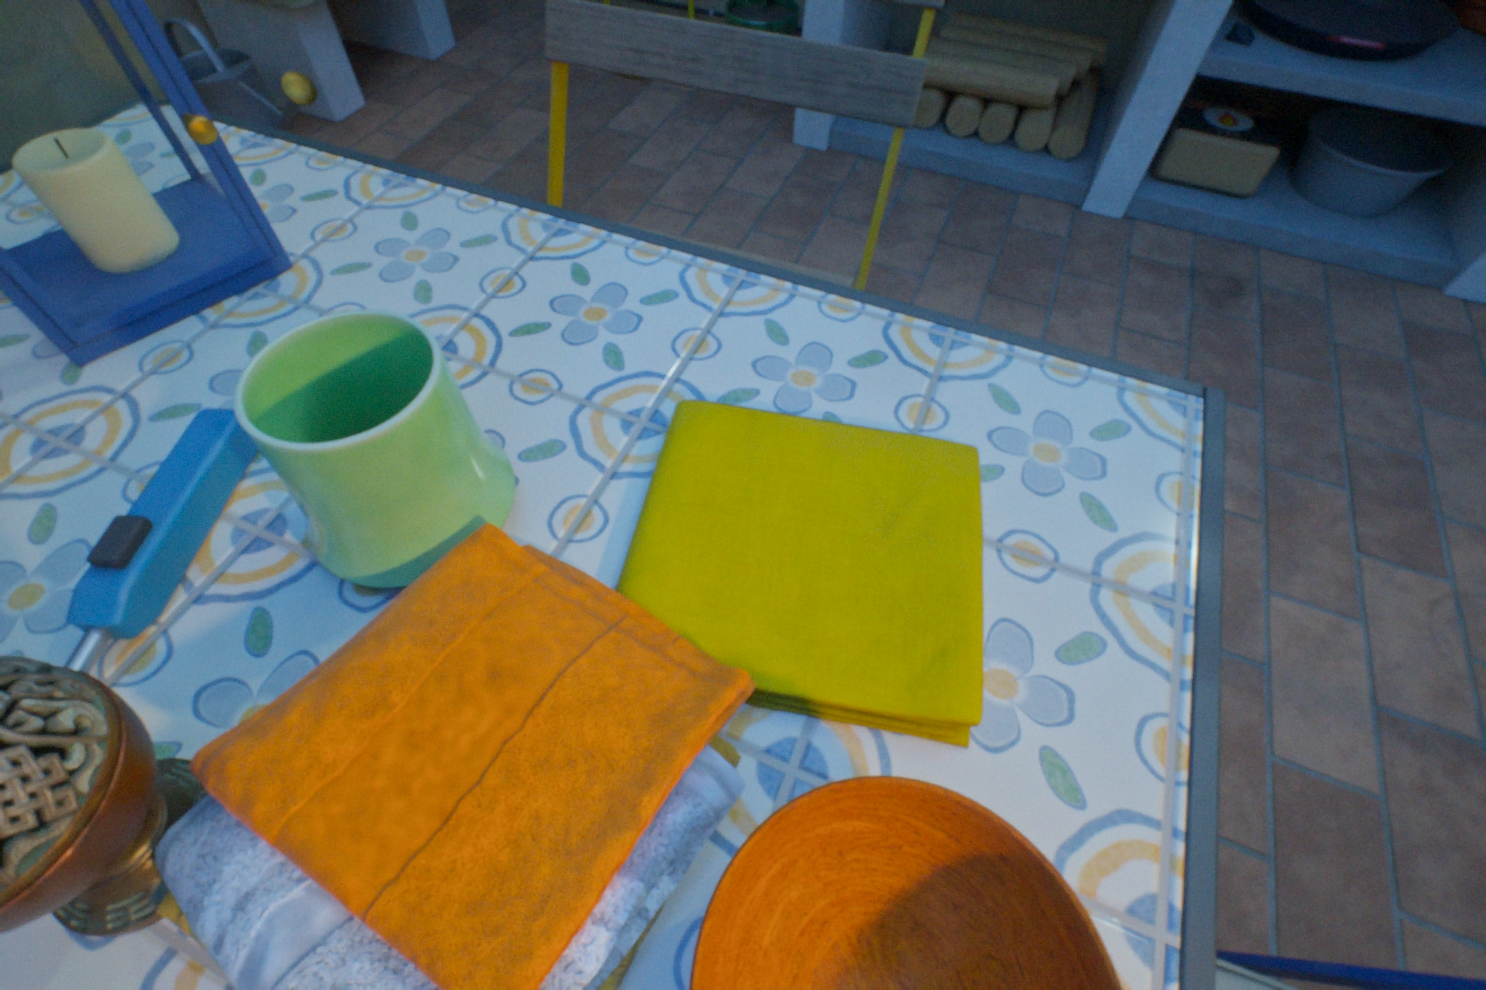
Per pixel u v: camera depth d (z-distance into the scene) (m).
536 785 0.234
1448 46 1.529
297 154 0.542
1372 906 0.900
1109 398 0.399
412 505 0.284
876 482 0.351
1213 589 0.327
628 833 0.222
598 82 2.200
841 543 0.330
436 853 0.221
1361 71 1.452
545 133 2.012
